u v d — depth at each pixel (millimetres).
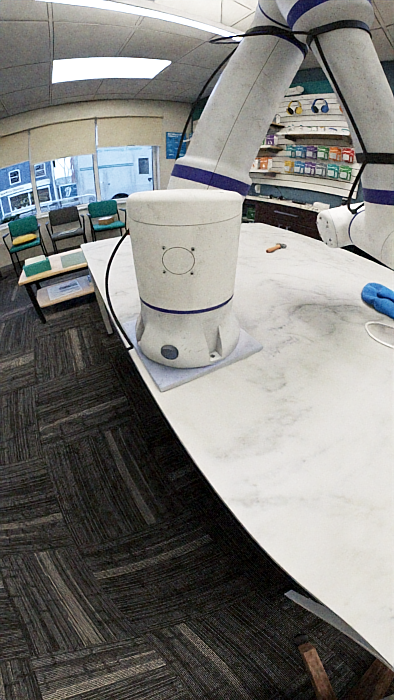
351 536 159
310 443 280
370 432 284
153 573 452
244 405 336
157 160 2974
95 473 783
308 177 1762
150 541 571
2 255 2576
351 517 182
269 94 214
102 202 2816
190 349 354
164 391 355
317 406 331
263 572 456
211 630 214
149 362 387
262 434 296
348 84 116
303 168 1724
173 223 234
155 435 960
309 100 1152
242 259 861
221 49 696
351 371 391
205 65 1043
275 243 1102
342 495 211
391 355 427
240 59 155
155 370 373
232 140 286
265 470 252
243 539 587
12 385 1111
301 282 708
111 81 1208
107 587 359
